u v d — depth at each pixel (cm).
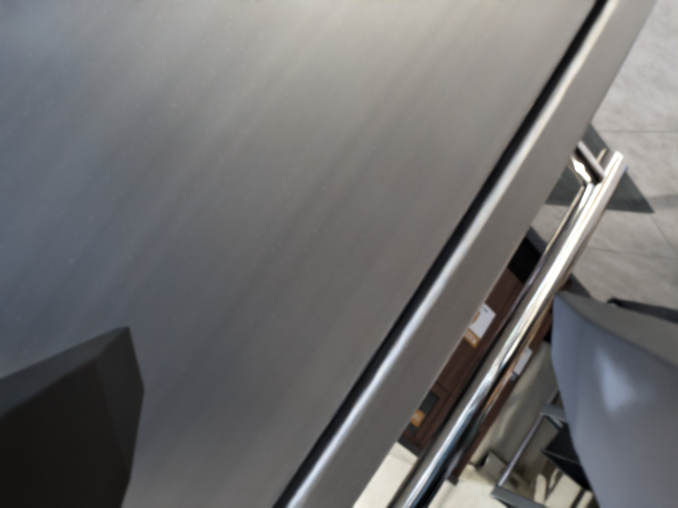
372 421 22.1
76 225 17.6
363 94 21.0
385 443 22.4
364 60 20.9
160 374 18.9
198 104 18.8
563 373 10.7
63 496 8.6
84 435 9.2
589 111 25.2
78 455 9.0
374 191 21.4
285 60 19.8
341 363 21.4
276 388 20.5
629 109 214.5
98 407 9.6
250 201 19.7
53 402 8.5
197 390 19.4
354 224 21.2
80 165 17.6
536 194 24.4
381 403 22.2
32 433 8.1
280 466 20.7
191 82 18.7
